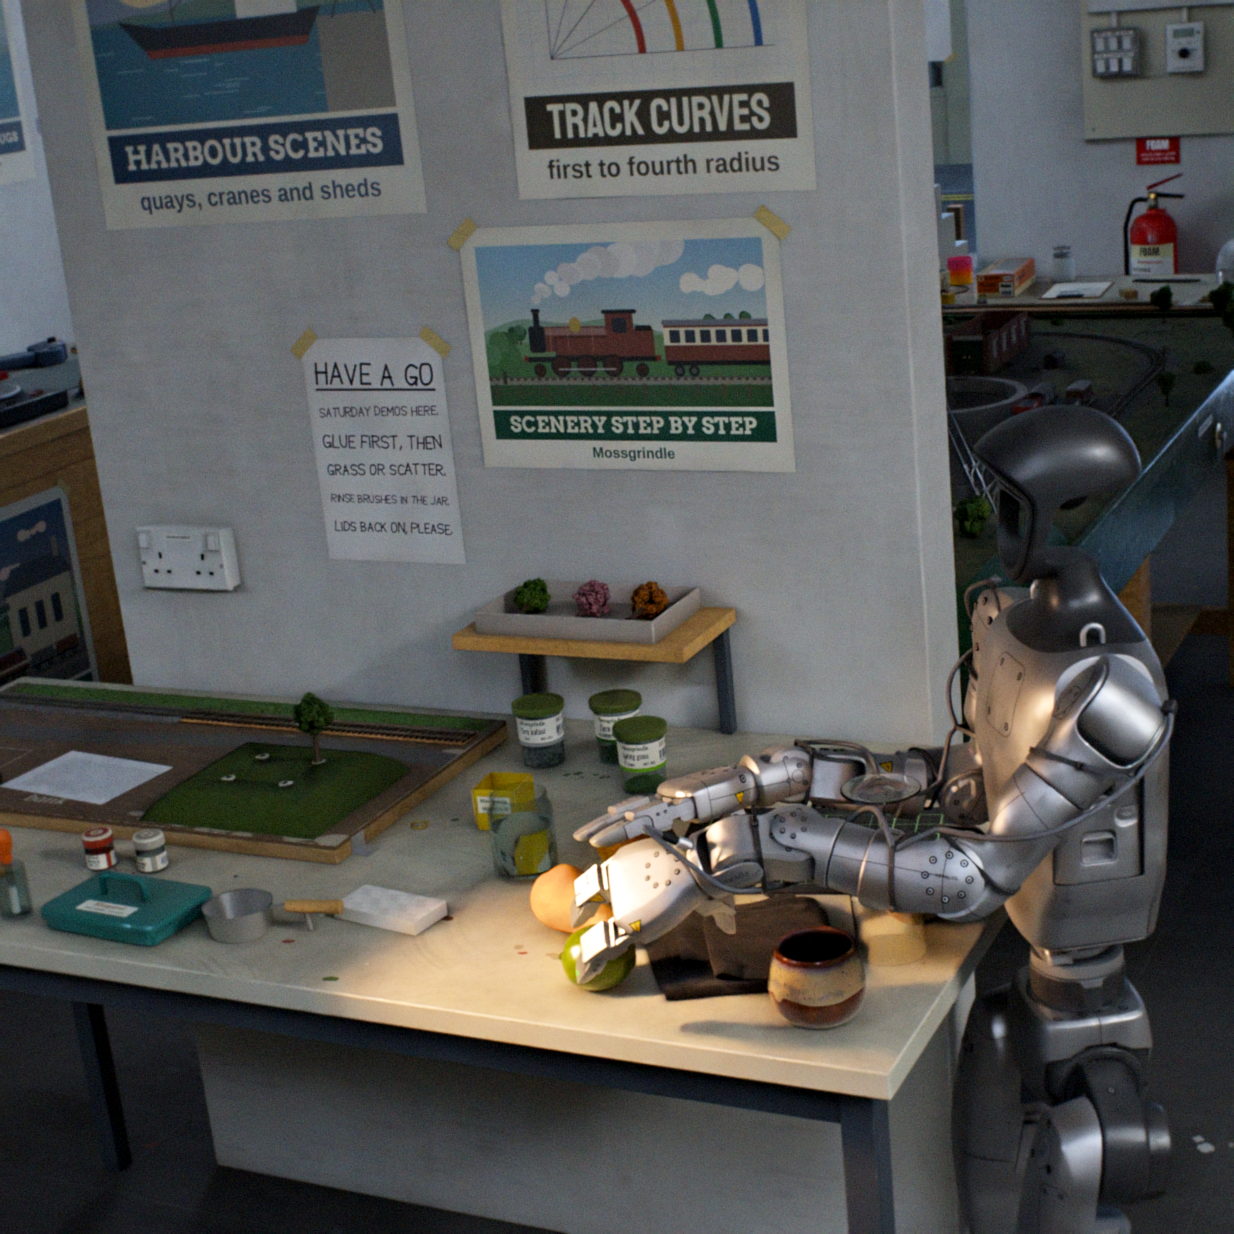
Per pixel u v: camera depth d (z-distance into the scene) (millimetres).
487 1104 3021
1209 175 6665
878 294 2396
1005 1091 2099
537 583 2616
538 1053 2037
